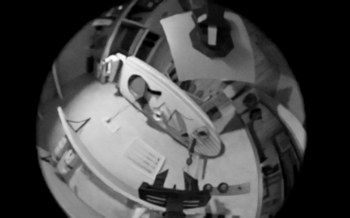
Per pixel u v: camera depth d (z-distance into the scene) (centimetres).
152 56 86.2
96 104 44.9
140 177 45.1
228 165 51.3
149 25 25.2
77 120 29.7
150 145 61.3
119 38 37.0
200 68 27.9
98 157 34.0
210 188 44.8
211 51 19.2
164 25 13.9
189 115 48.2
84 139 31.0
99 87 50.8
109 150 40.9
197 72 29.9
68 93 22.8
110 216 16.8
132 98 56.4
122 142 49.1
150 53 81.1
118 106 58.2
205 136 50.6
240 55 13.7
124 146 48.8
